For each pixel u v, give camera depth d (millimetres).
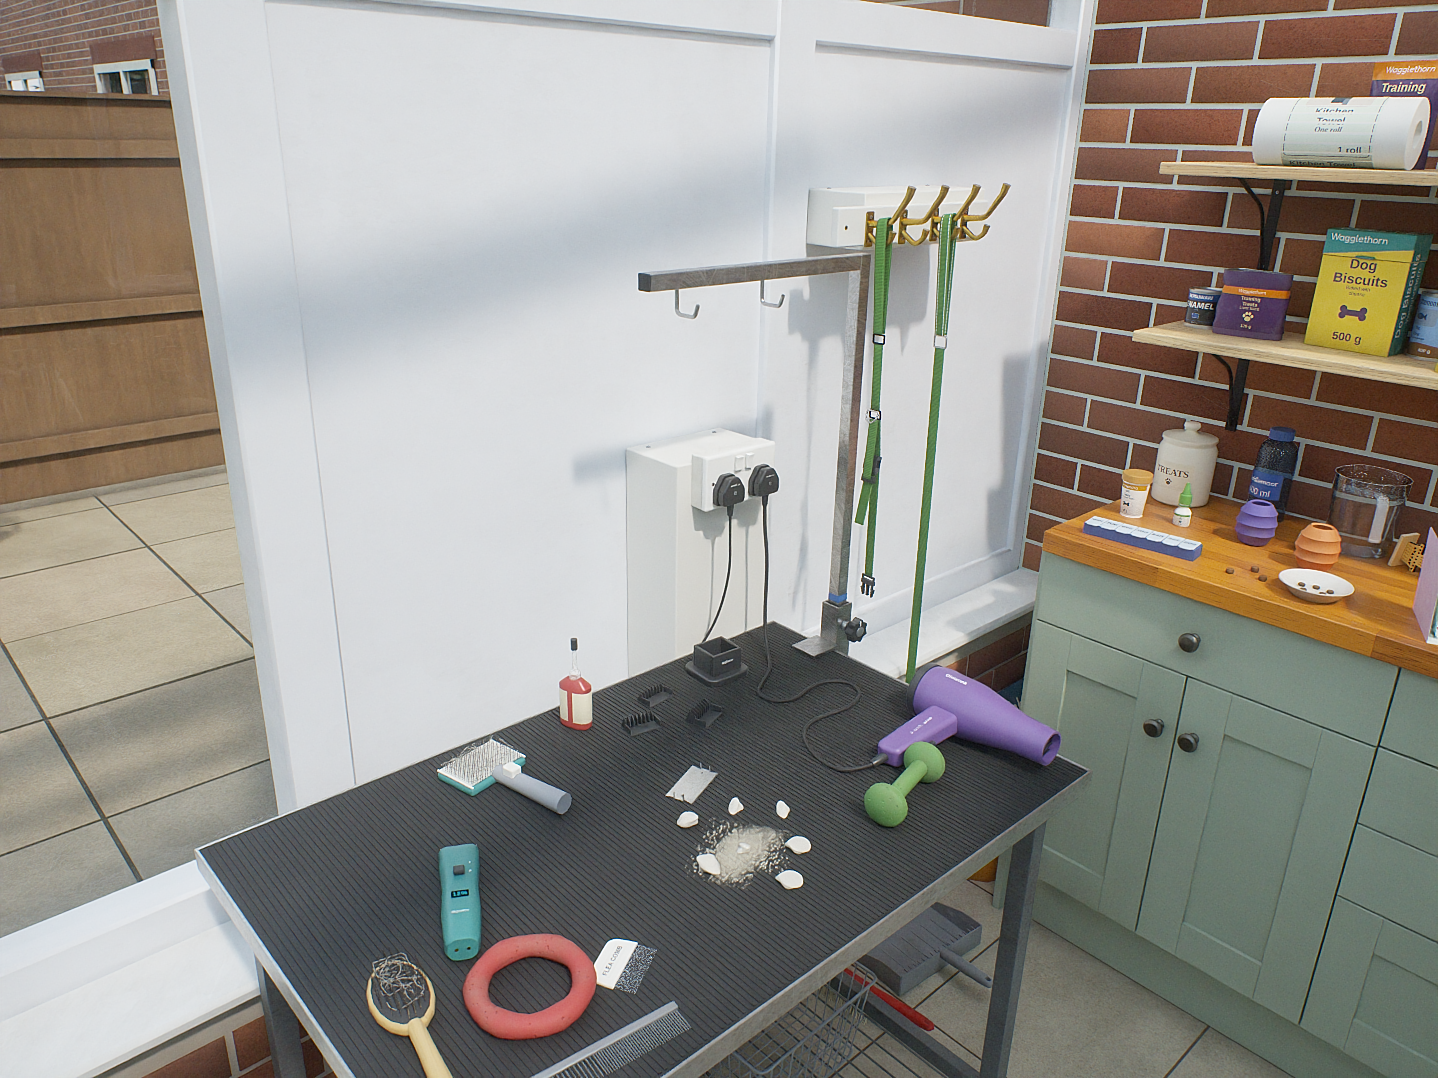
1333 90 1862
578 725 1469
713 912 1135
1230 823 1848
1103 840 2052
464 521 1491
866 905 1150
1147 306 2196
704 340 1702
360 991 1024
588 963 1032
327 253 1258
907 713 1535
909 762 1360
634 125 1499
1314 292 1957
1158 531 1977
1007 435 2408
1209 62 2007
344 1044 965
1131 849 2001
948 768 1404
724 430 1757
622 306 1573
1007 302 2258
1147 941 2078
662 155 1546
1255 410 2082
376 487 1385
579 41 1404
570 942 1058
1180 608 1819
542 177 1423
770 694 1579
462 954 1057
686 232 1616
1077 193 2254
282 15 1153
